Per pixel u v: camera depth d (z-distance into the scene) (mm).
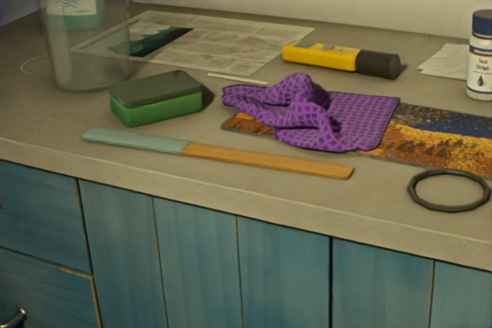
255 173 805
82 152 866
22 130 926
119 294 949
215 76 1043
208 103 969
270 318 850
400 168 800
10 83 1065
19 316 1053
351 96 954
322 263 787
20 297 1048
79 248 948
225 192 787
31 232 979
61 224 945
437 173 779
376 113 908
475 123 880
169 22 1265
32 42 1217
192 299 894
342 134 856
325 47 1045
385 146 839
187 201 815
